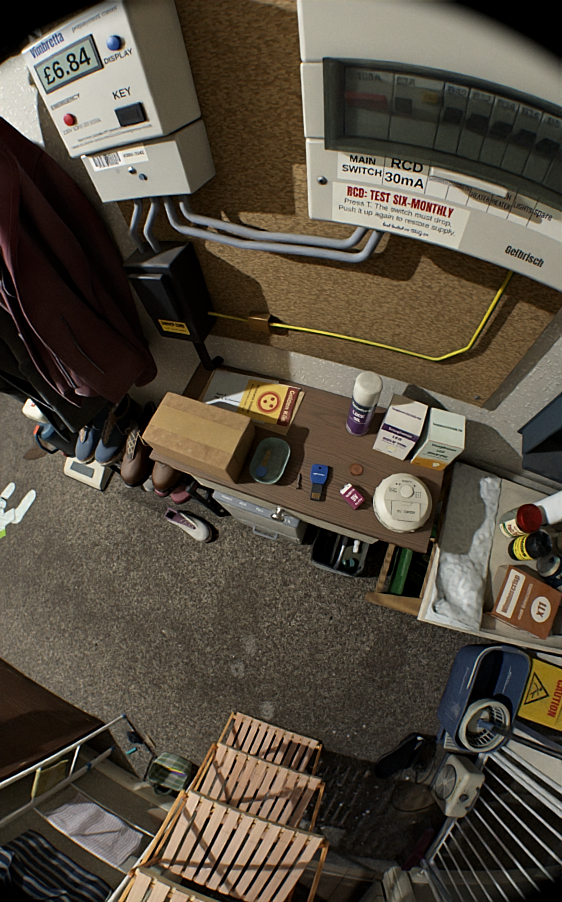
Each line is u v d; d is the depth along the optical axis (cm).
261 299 49.4
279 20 12.1
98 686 125.7
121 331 59.8
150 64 14.0
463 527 66.2
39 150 26.2
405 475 59.5
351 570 135.7
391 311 42.1
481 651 100.3
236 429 60.1
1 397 198.6
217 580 140.6
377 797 97.7
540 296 28.6
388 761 99.9
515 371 42.9
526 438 50.9
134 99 16.9
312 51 11.4
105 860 51.2
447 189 18.3
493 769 94.1
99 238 42.8
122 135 20.7
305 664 124.5
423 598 64.3
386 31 8.8
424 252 31.4
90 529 154.5
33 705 105.2
